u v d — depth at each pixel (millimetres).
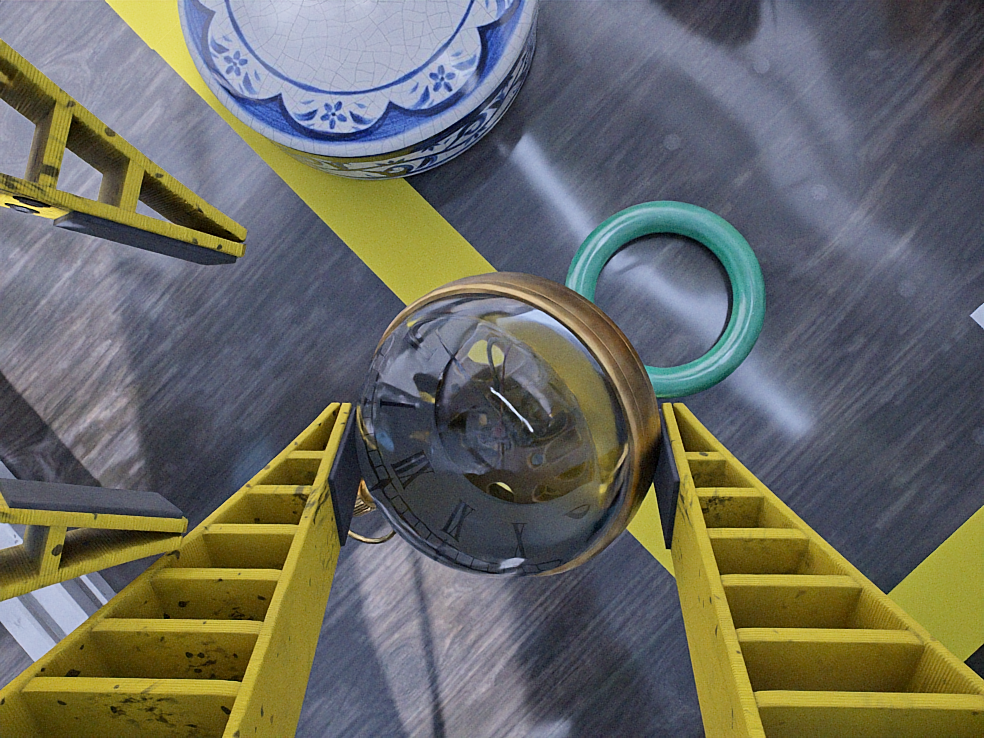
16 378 373
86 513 108
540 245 352
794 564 124
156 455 365
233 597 119
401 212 359
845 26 345
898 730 98
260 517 137
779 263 342
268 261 364
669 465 139
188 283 368
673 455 140
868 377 336
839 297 339
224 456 361
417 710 347
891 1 343
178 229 111
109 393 368
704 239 336
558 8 357
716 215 335
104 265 372
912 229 337
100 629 110
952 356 333
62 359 372
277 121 318
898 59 342
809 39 346
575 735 340
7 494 105
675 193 348
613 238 337
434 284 356
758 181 345
